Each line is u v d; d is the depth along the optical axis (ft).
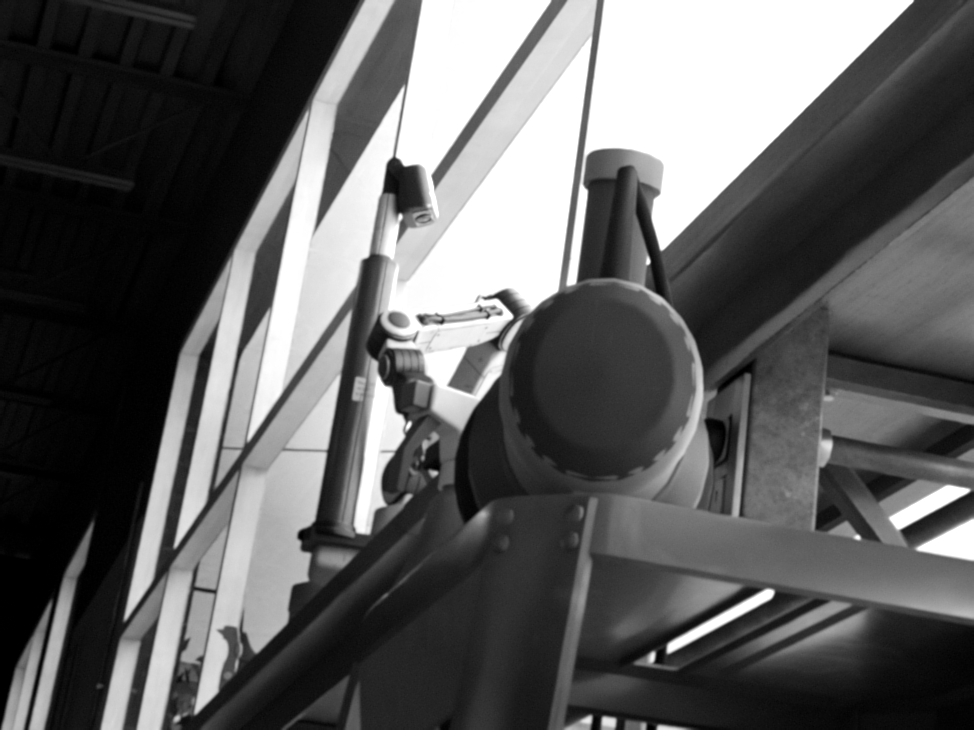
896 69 3.908
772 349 4.844
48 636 42.062
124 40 28.318
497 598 2.960
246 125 28.889
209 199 31.511
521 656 2.899
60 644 41.942
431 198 10.619
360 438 10.114
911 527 5.432
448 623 3.174
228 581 20.759
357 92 23.098
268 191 25.157
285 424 20.008
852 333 5.071
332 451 10.074
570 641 2.890
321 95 22.834
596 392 3.210
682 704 3.962
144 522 29.354
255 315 29.299
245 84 29.037
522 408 3.209
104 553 34.001
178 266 33.869
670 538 3.000
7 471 40.847
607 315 3.267
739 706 3.996
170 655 24.706
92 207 33.128
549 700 2.848
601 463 3.184
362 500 15.866
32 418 42.979
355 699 3.693
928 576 3.113
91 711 28.585
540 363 3.224
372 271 10.447
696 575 2.999
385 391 16.239
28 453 44.994
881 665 3.735
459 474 3.621
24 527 50.085
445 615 3.192
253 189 26.091
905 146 4.180
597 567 3.310
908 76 3.927
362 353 10.268
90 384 41.122
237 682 9.454
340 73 22.349
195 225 32.718
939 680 3.801
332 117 22.948
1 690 51.518
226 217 28.433
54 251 35.237
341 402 10.176
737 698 4.000
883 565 3.095
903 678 3.809
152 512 29.402
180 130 30.480
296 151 24.122
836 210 4.447
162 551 29.411
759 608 6.268
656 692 3.953
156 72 29.128
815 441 4.794
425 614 3.295
